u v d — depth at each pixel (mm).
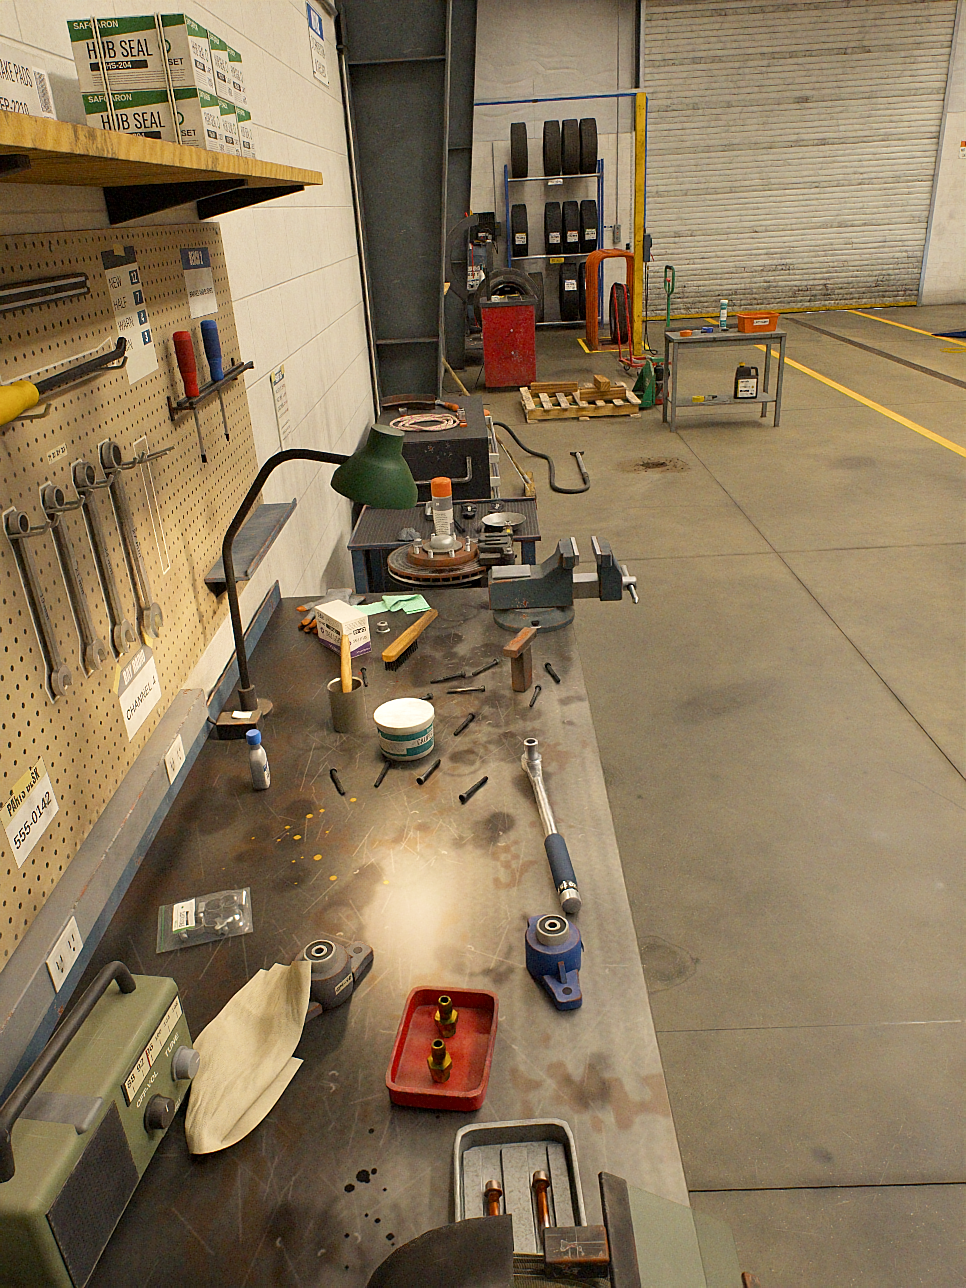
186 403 1727
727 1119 2014
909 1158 1911
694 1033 2225
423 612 2319
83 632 1319
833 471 6505
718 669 3910
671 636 4227
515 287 10118
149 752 1530
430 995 1163
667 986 2362
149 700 1547
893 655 3938
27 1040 1064
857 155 13770
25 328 1196
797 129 13627
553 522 5818
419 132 4232
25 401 1107
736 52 13223
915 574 4730
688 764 3273
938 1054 2134
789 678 3804
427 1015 1155
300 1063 1104
